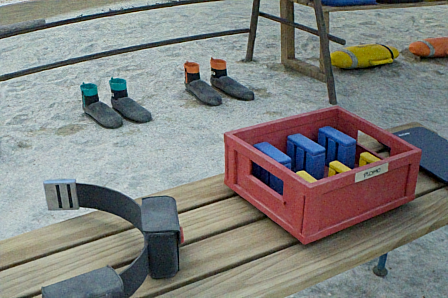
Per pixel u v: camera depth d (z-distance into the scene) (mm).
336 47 3297
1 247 1029
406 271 1511
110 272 780
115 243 995
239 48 3339
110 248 985
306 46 3325
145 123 2495
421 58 3105
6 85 3194
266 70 2963
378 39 3465
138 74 3068
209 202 1072
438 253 1553
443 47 3018
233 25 3838
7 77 2656
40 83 3137
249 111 2509
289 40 2905
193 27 3850
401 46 3326
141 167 2174
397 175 925
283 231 963
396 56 2967
